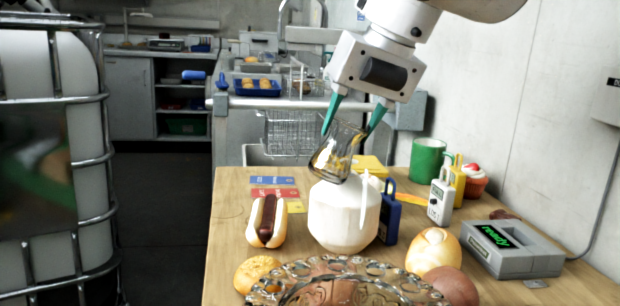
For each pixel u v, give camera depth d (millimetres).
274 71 2753
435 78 1268
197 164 3640
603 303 602
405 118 1247
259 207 741
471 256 706
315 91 1901
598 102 658
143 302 1884
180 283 2035
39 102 1262
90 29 1309
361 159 1001
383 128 1526
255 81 2094
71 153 1383
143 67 3576
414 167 1014
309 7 3321
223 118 1170
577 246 740
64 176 1356
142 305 1864
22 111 1246
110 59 3511
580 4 736
